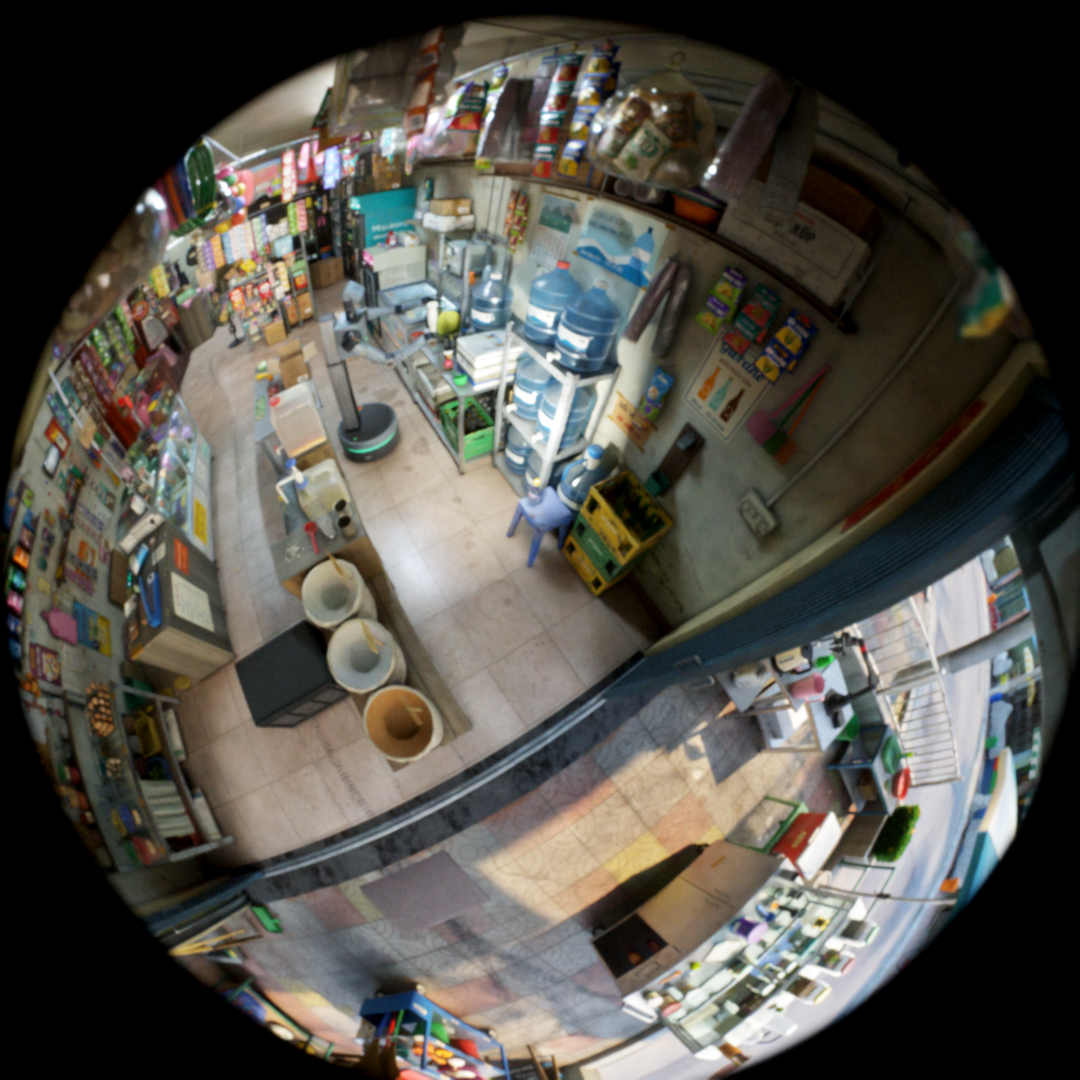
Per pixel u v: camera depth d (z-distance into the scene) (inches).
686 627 74.22
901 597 16.09
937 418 18.29
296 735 63.10
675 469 63.99
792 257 19.64
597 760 75.31
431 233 85.78
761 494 50.16
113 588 46.50
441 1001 31.01
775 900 32.80
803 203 13.34
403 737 48.47
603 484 74.10
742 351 37.81
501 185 50.23
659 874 61.75
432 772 67.60
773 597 45.38
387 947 39.64
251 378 111.44
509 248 61.49
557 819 67.15
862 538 29.30
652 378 55.84
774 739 77.45
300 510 71.58
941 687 48.14
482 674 80.29
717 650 45.18
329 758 63.03
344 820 56.63
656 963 29.93
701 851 63.39
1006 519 5.95
